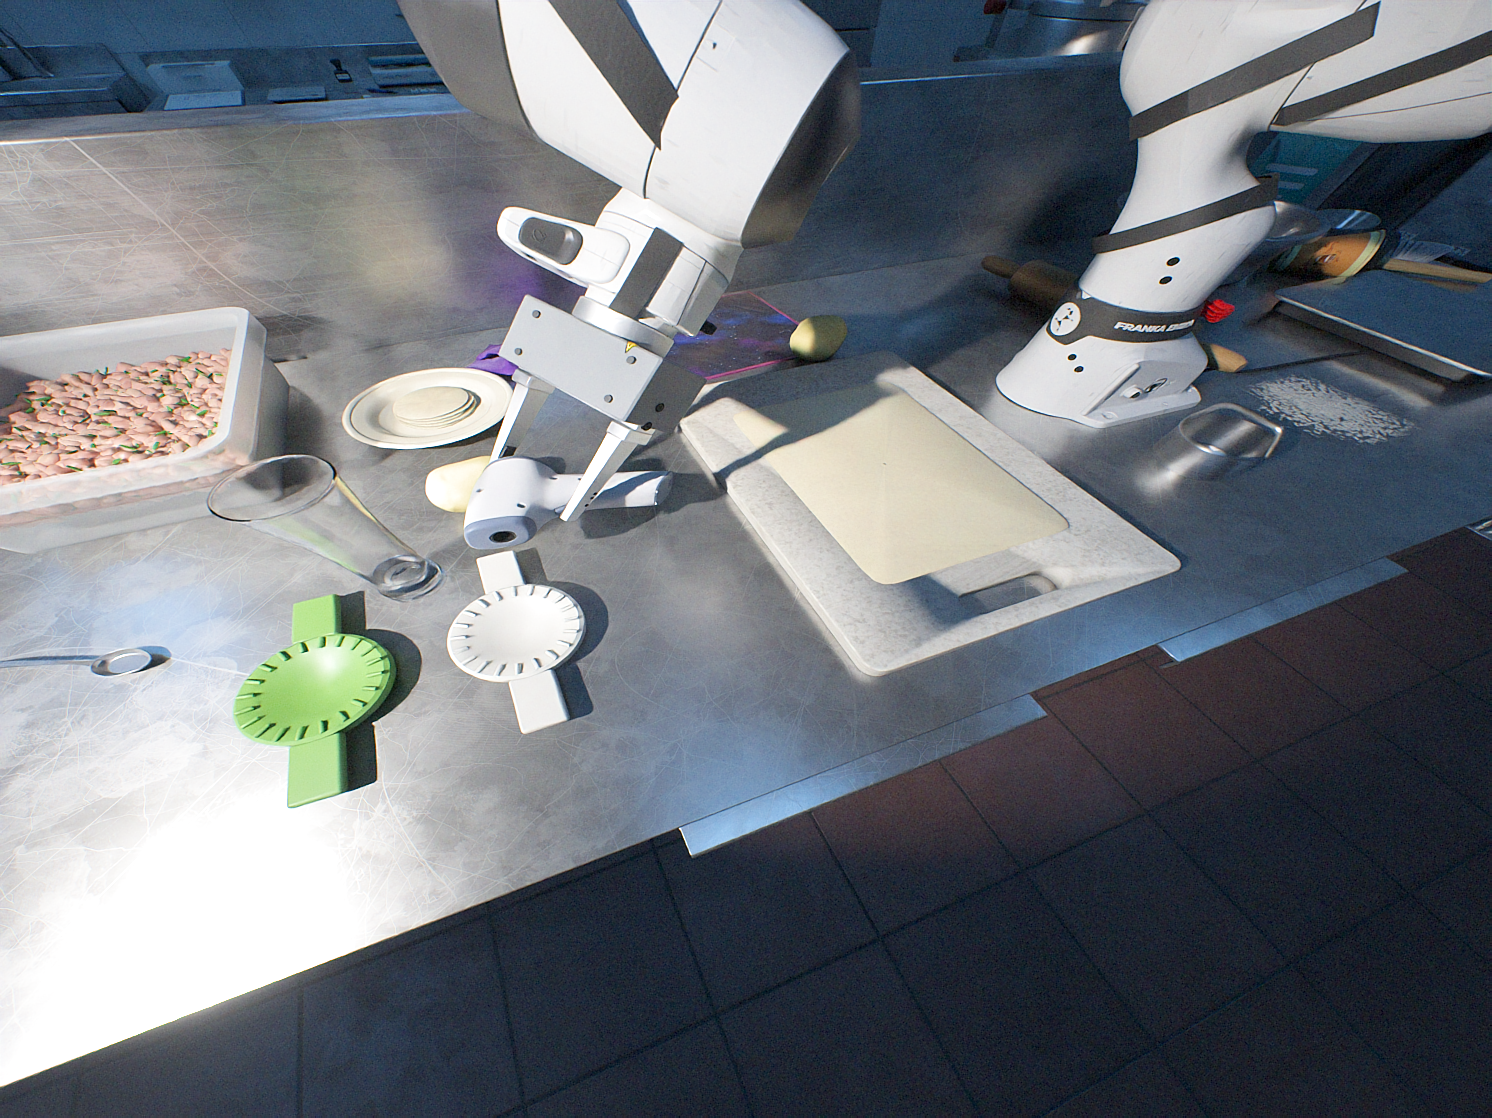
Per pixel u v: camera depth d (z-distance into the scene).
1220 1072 0.756
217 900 0.286
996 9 0.890
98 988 0.262
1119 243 0.435
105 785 0.324
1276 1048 0.772
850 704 0.358
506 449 0.397
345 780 0.315
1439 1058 0.765
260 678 0.354
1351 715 1.101
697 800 0.319
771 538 0.433
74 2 1.574
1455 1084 0.748
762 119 0.190
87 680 0.369
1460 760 1.041
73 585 0.423
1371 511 0.478
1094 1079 0.751
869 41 1.773
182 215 0.493
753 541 0.454
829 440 0.511
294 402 0.588
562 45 0.177
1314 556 0.444
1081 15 0.812
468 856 0.299
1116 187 0.841
